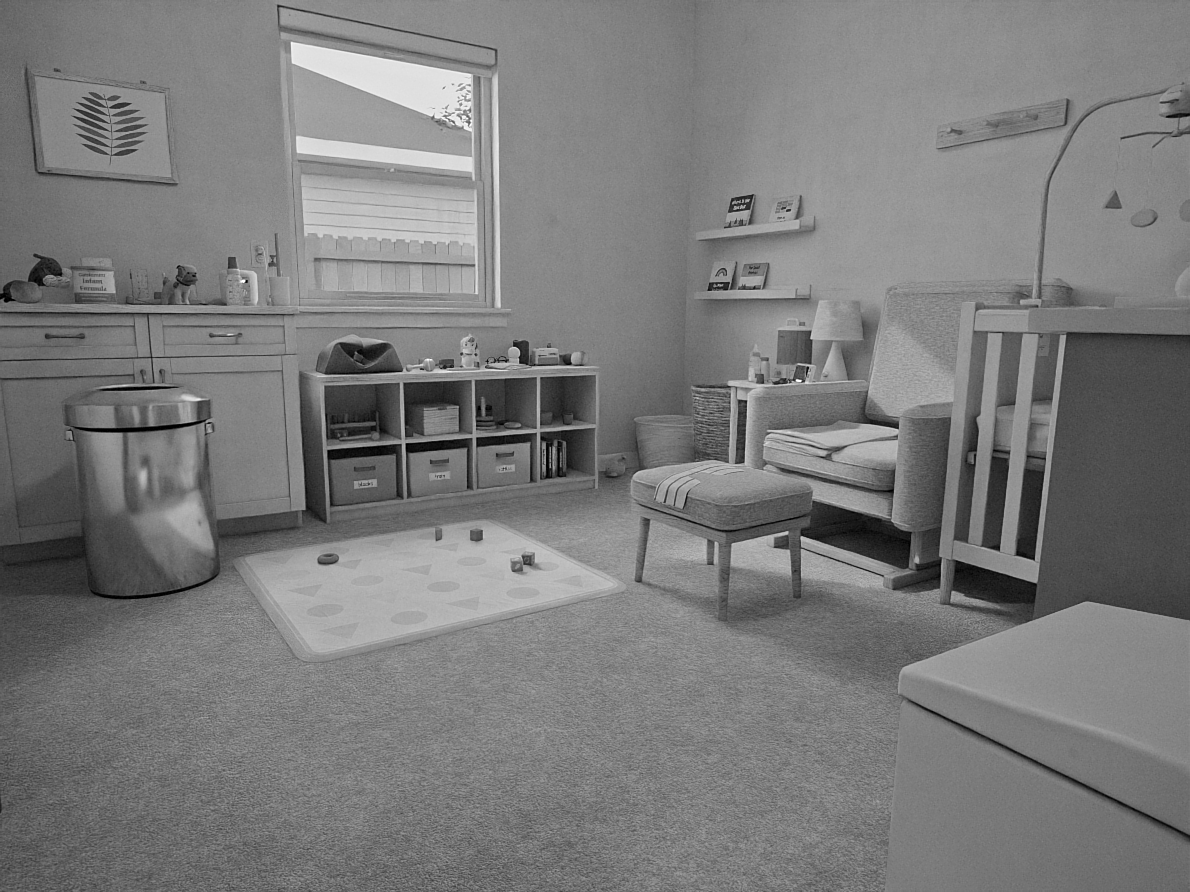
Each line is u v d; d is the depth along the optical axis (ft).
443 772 5.018
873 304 11.429
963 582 8.677
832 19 11.608
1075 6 8.799
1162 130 8.196
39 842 4.327
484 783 4.905
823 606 7.926
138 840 4.351
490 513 11.433
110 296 8.984
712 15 13.758
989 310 7.291
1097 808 1.578
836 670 6.506
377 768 5.055
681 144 14.430
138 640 6.961
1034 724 1.674
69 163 9.625
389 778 4.948
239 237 10.785
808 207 12.302
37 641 6.920
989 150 9.774
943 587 7.978
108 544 7.824
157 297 10.378
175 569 8.066
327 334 11.608
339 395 11.756
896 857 2.014
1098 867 1.586
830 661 6.673
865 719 5.724
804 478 9.135
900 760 1.978
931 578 8.734
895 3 10.704
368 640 6.944
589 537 10.267
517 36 12.446
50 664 6.478
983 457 7.489
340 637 7.002
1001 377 7.859
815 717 5.746
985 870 1.802
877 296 11.359
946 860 1.888
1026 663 1.938
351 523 10.829
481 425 12.139
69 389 8.784
